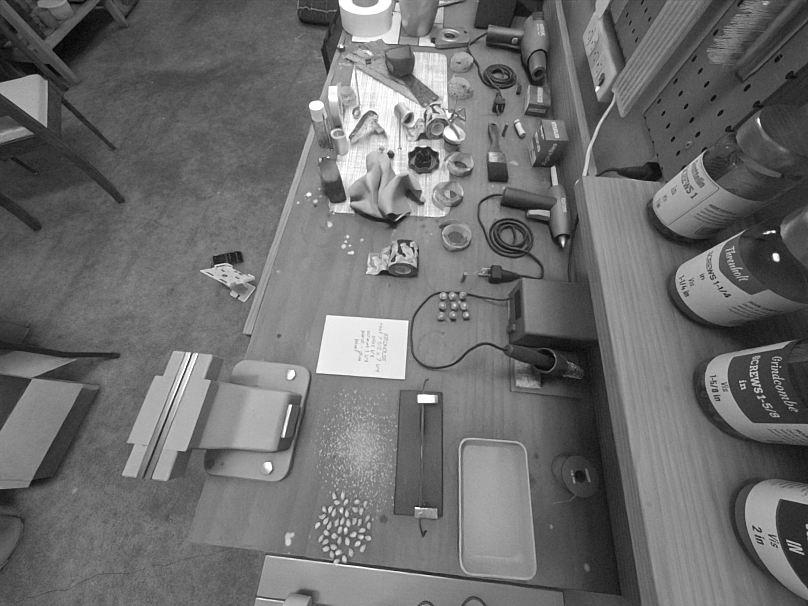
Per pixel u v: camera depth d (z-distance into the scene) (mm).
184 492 1183
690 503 203
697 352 245
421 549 390
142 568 1088
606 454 425
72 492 1178
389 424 449
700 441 218
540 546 393
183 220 1705
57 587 1064
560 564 386
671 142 368
